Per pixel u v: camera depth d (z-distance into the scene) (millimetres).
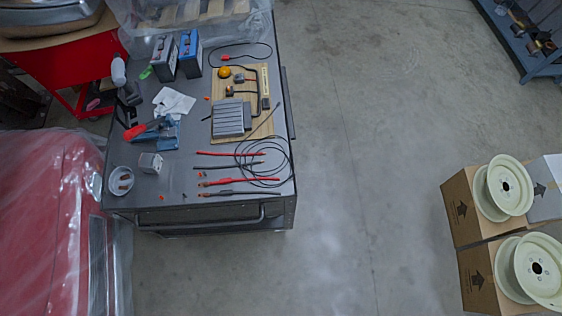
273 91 1259
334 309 1677
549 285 1202
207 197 1065
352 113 2255
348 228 1894
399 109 2280
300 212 1938
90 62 1524
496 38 2777
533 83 2500
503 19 2677
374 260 1804
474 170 1666
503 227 1504
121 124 1093
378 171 2059
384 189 2004
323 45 2556
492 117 2284
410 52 2561
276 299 1706
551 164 1393
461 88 2405
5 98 1952
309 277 1765
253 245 1846
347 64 2464
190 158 1129
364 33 2643
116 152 1138
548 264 1253
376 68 2455
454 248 1817
